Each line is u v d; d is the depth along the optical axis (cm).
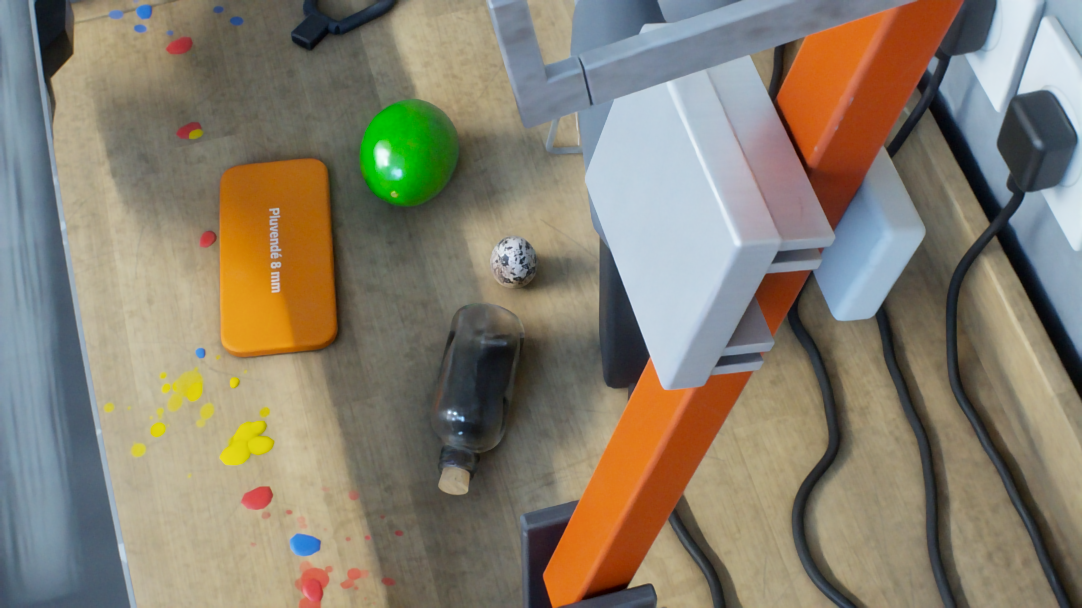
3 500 69.0
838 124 41.0
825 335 90.1
